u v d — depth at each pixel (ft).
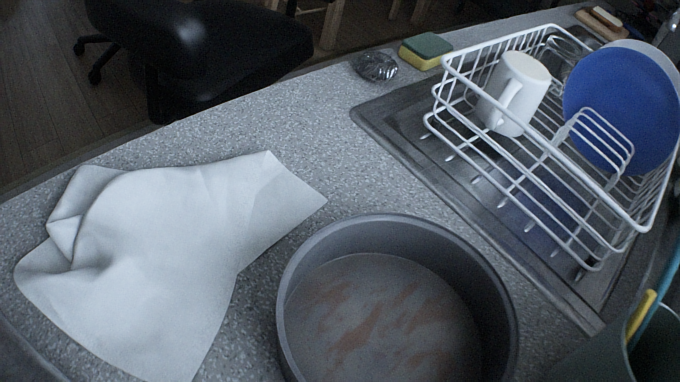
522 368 1.245
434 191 1.661
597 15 3.782
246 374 1.070
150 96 3.108
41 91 5.558
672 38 3.345
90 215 1.129
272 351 1.132
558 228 1.717
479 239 1.562
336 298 1.279
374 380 1.132
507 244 1.565
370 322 1.250
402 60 2.261
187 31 2.520
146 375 0.985
